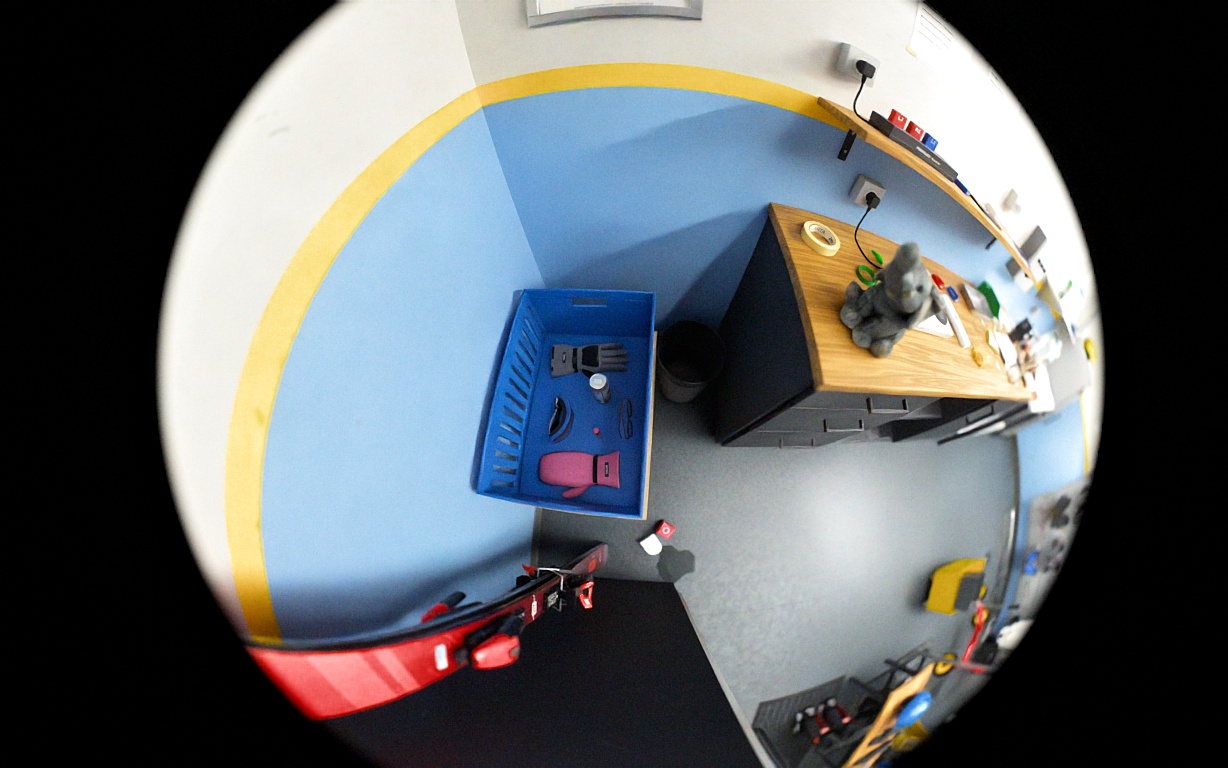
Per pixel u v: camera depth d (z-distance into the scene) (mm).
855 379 456
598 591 905
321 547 185
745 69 339
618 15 250
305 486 187
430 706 142
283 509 139
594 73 388
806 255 580
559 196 724
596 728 202
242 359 102
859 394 520
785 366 636
